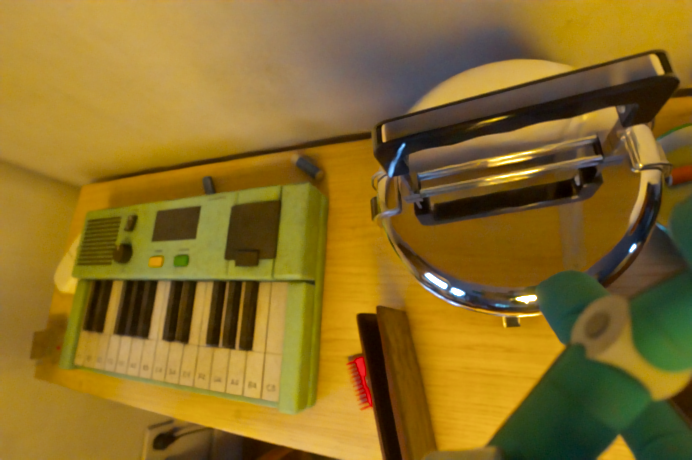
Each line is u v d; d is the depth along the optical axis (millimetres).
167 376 382
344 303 366
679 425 70
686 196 265
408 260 179
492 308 160
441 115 126
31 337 617
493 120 118
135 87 363
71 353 451
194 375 369
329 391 348
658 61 102
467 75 190
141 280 431
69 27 283
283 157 450
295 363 318
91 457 702
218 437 1023
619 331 53
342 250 383
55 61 326
